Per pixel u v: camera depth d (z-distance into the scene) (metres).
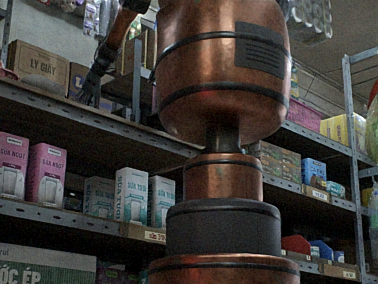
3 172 1.750
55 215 1.776
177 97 1.676
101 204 2.168
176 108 1.690
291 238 2.721
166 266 1.520
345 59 3.220
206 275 1.460
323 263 2.685
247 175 1.642
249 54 1.644
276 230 1.610
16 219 1.900
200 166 1.653
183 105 1.668
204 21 1.678
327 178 3.543
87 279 1.851
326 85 6.366
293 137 2.920
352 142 3.081
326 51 5.768
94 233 2.086
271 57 1.678
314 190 2.744
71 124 2.042
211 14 1.679
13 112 1.952
